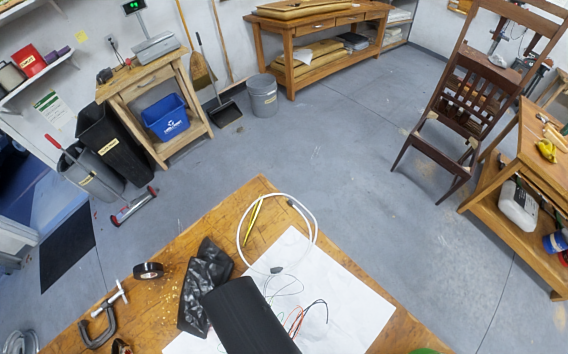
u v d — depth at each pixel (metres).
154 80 1.121
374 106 2.020
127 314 0.335
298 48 2.010
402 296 1.040
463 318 0.896
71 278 1.087
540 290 0.854
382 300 0.351
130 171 1.384
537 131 0.764
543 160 0.640
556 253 0.810
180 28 1.334
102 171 1.299
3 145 1.646
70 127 1.120
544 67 1.424
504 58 1.964
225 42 1.716
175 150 1.616
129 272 1.160
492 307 0.888
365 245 1.242
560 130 0.751
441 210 1.331
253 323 0.261
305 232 0.445
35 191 1.639
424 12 2.504
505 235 1.003
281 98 2.140
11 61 0.537
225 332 0.252
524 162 0.717
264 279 0.390
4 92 0.564
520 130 0.784
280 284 0.384
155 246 1.278
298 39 2.287
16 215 1.431
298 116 1.952
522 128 0.774
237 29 1.697
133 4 0.869
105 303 0.325
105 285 1.090
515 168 0.777
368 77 2.376
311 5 1.376
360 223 1.329
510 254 1.059
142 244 1.284
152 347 0.301
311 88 2.233
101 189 1.326
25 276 1.033
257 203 0.486
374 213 1.362
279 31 1.612
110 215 1.425
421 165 1.570
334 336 0.321
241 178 1.576
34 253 1.175
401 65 2.627
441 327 0.894
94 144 1.029
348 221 1.342
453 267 1.090
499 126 1.869
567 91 1.214
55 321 0.871
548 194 0.653
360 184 1.497
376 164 1.593
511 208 0.958
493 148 1.356
